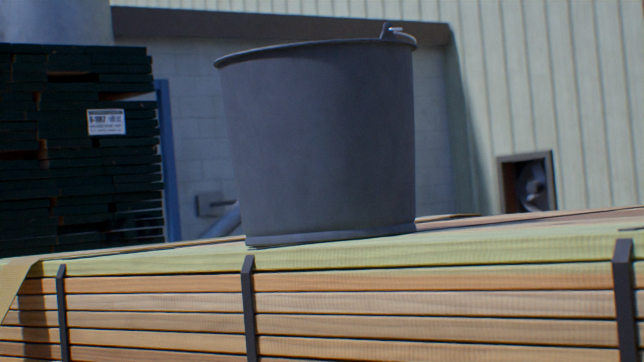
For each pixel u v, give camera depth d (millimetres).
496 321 1232
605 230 1179
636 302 1101
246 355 1582
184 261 1673
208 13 11478
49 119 3492
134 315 1769
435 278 1296
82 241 3544
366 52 1620
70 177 3532
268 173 1632
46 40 9111
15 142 3427
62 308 1926
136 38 11126
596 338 1137
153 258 1733
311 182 1609
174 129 11319
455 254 1278
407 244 1333
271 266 1523
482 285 1244
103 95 3737
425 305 1310
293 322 1485
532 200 13445
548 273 1178
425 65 13569
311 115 1605
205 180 11503
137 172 3677
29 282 2023
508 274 1217
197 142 11477
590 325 1141
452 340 1283
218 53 11718
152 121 3719
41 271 1999
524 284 1202
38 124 3468
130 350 1787
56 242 3490
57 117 3509
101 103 3607
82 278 1887
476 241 1254
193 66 11515
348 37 12623
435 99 13631
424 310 1312
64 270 1930
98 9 9386
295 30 12161
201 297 1636
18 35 9124
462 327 1268
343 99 1607
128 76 3678
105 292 1835
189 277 1657
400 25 13133
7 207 3402
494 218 2290
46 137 3481
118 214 3632
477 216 2584
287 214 1623
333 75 1604
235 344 1583
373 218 1626
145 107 3706
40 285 1993
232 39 11841
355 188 1614
